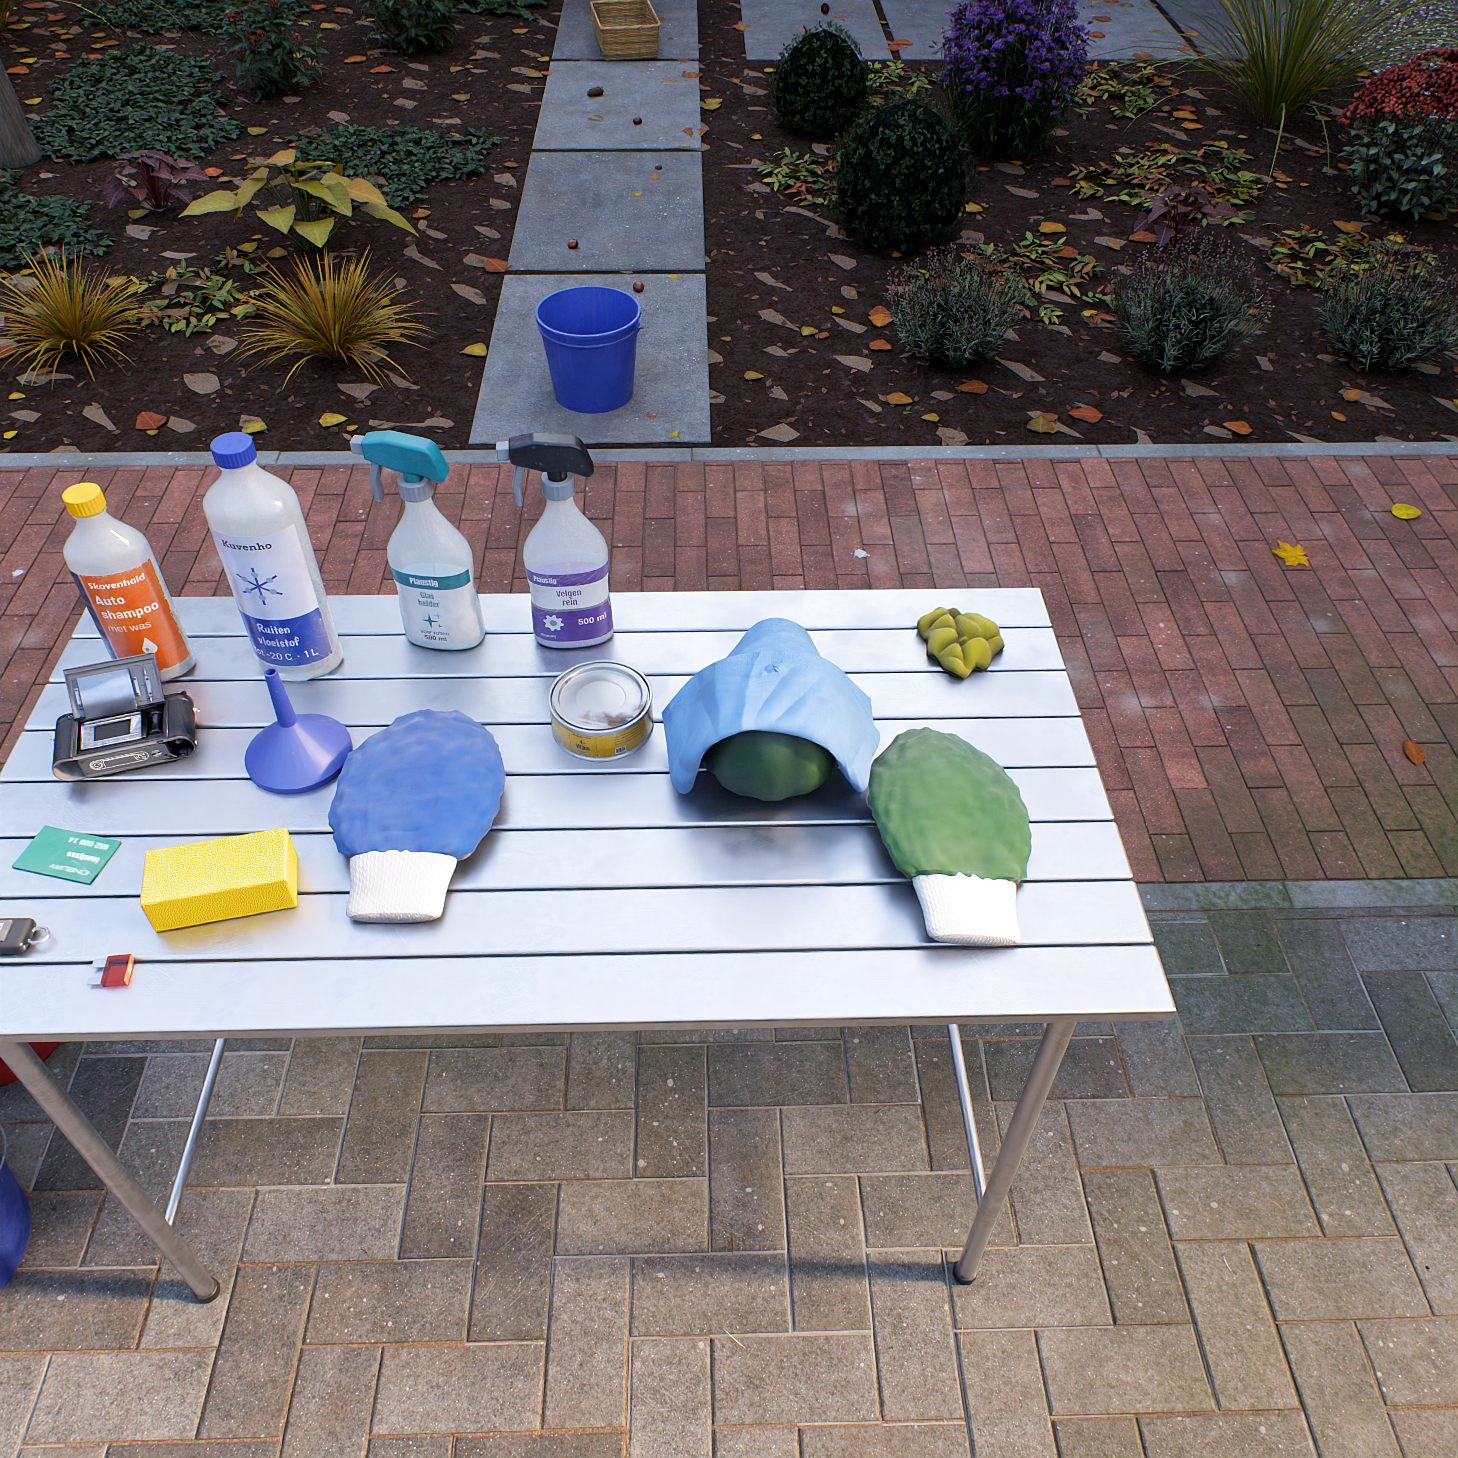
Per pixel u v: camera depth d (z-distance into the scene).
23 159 4.157
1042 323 3.464
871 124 3.575
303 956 1.134
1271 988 1.951
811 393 3.191
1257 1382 1.549
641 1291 1.620
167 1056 1.854
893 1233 1.676
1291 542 2.761
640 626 1.456
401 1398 1.528
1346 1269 1.646
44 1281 1.624
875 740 1.260
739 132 4.431
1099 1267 1.649
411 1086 1.822
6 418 3.084
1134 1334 1.588
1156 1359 1.567
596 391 3.057
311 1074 1.835
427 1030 1.088
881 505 2.847
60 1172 1.727
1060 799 1.272
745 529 2.780
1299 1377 1.553
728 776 1.214
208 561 2.685
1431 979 1.964
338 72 4.835
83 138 4.352
